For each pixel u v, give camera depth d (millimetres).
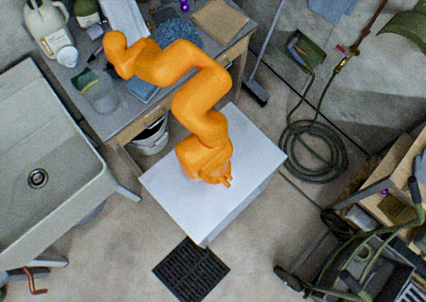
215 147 933
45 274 1365
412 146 1444
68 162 1315
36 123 1312
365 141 2264
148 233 1676
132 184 1798
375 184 1434
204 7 1533
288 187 2061
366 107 2044
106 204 1689
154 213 1747
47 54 1192
